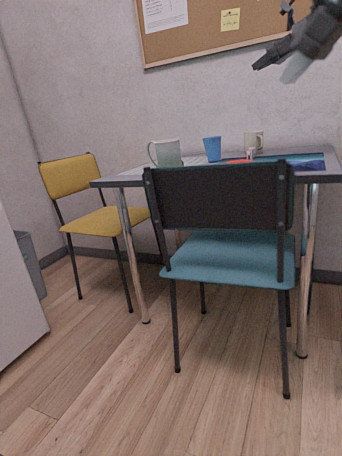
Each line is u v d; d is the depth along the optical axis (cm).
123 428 87.6
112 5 134.0
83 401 98.1
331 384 93.2
